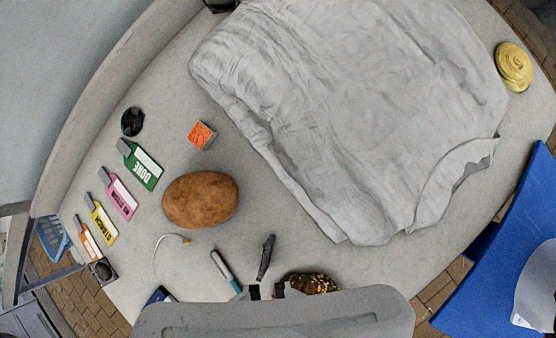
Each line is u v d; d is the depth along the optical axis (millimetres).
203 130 339
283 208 348
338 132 299
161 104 370
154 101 372
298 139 267
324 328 148
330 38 284
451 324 297
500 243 280
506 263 278
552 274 207
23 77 207
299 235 347
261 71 251
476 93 262
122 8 274
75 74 297
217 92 322
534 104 272
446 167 298
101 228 403
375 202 303
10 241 502
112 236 400
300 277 336
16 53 171
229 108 321
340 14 268
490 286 284
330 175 283
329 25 276
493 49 281
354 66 297
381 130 306
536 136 275
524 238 271
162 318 157
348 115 301
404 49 276
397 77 295
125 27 310
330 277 343
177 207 300
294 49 275
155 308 169
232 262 365
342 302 173
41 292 1594
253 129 316
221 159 358
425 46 263
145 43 324
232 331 150
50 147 352
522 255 272
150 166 375
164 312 165
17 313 1187
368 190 306
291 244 349
